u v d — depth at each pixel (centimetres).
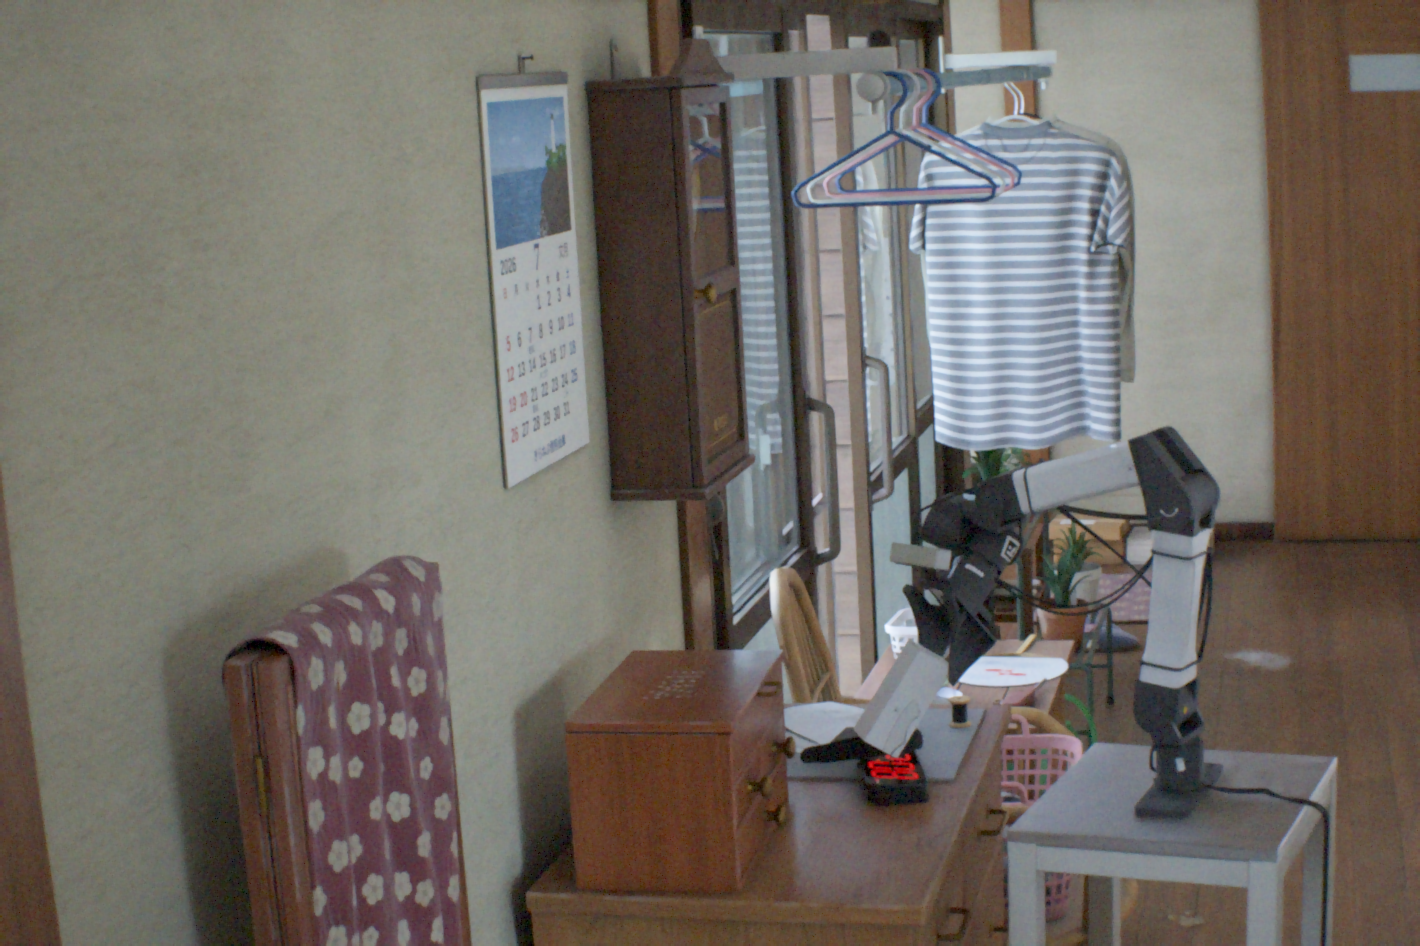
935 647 293.5
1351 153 797.7
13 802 158.7
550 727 283.7
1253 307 823.1
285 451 209.7
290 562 210.4
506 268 268.5
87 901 171.6
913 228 539.1
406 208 239.4
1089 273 530.8
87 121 173.6
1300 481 823.3
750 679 273.8
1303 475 822.6
